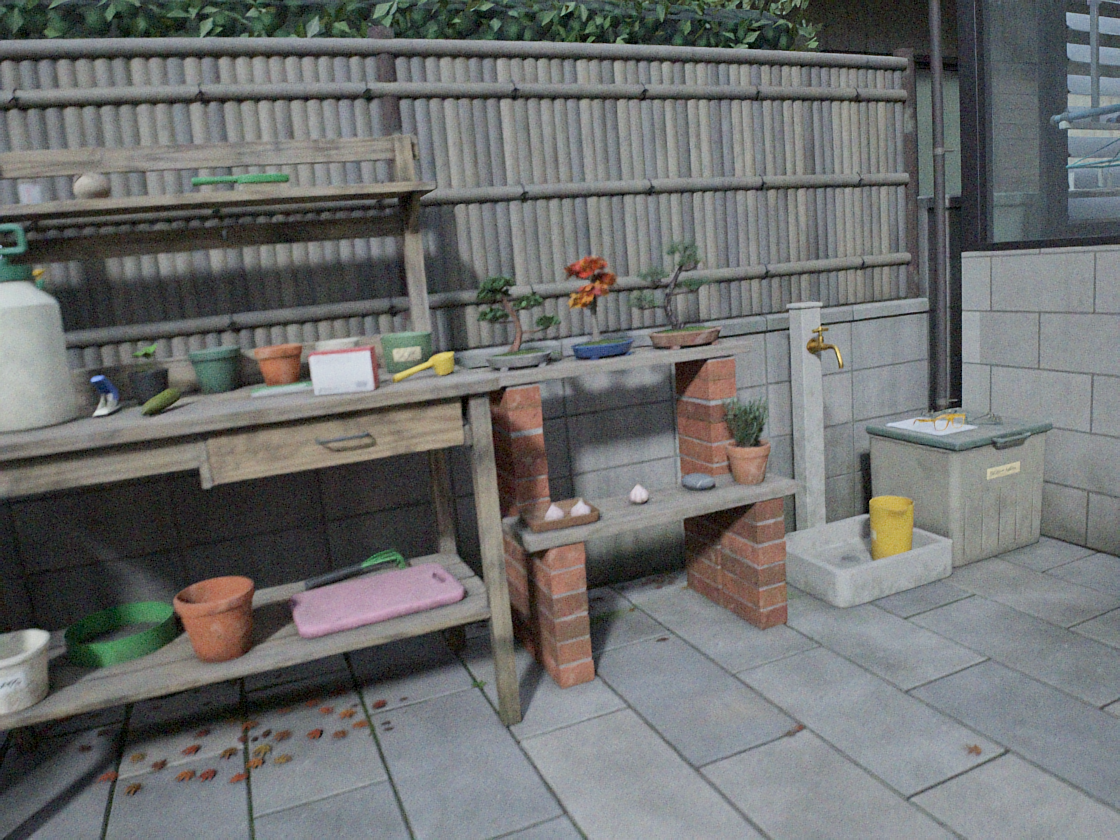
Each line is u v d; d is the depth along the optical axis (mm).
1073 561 2600
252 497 2298
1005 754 1653
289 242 2058
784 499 3036
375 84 2290
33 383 1582
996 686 1908
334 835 1588
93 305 2106
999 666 1997
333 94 2250
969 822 1460
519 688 2123
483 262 2497
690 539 2632
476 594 2011
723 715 1905
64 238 1860
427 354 2053
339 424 1697
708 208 2777
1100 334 2541
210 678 1671
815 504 2814
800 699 1942
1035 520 2742
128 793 1768
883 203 3072
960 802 1518
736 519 2363
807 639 2247
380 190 1998
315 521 2376
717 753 1757
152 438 1534
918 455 2687
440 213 2432
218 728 2027
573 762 1774
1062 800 1486
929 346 3222
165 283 2162
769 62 2785
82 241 1876
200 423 1564
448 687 2157
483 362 2495
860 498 3183
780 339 2931
